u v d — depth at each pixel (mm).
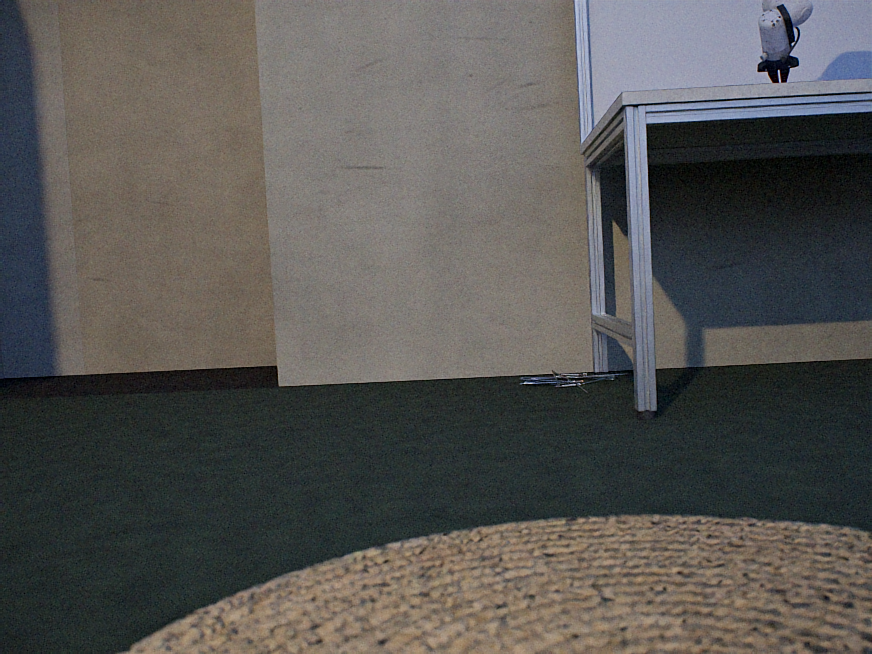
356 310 3135
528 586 1017
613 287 3082
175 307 3983
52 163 3967
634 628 881
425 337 3129
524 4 3030
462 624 916
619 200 3060
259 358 3979
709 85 2896
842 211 3022
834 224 3026
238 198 3934
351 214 3112
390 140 3087
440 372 3134
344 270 3127
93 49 3921
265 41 3086
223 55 3893
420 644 873
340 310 3138
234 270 3957
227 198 3936
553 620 914
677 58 2895
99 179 3961
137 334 4001
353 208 3110
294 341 3154
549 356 3110
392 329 3133
